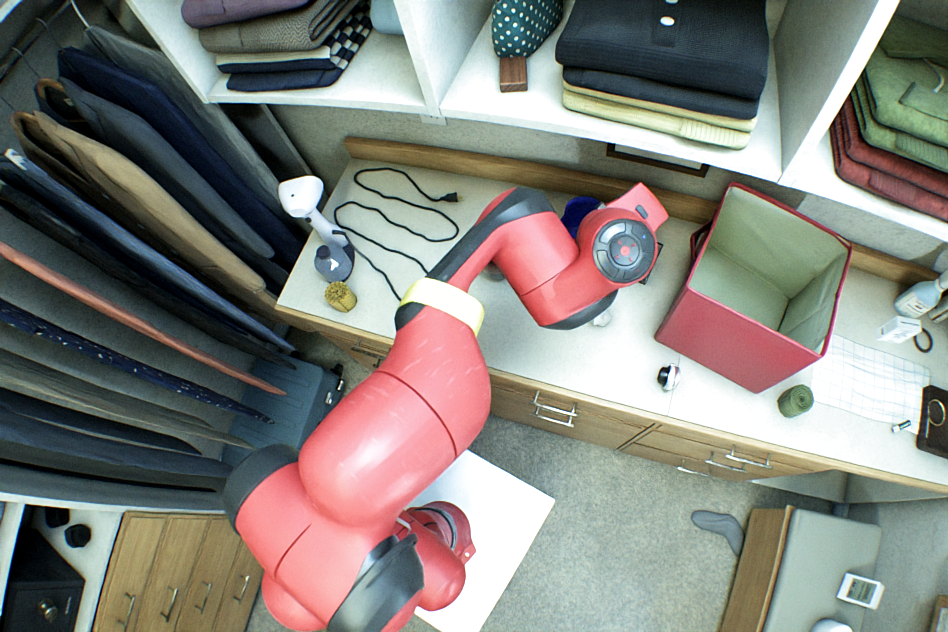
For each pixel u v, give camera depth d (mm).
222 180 1018
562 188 1164
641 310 1036
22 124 653
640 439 1295
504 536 972
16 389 942
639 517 1663
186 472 1100
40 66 787
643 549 1616
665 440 1196
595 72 523
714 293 978
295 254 1363
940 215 442
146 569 1053
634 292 1054
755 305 970
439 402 371
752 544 1423
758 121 547
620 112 551
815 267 839
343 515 331
